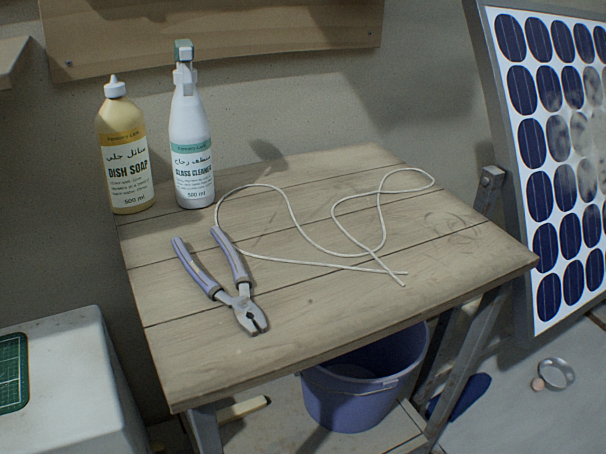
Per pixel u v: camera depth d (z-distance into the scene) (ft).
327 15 2.388
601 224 2.771
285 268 1.862
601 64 2.763
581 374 4.210
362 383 2.429
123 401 2.231
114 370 2.314
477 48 2.293
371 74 2.814
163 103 2.313
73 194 2.337
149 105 2.282
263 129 2.687
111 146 1.941
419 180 2.557
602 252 2.792
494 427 3.751
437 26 2.828
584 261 2.687
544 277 2.491
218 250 1.951
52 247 2.436
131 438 2.018
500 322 4.924
